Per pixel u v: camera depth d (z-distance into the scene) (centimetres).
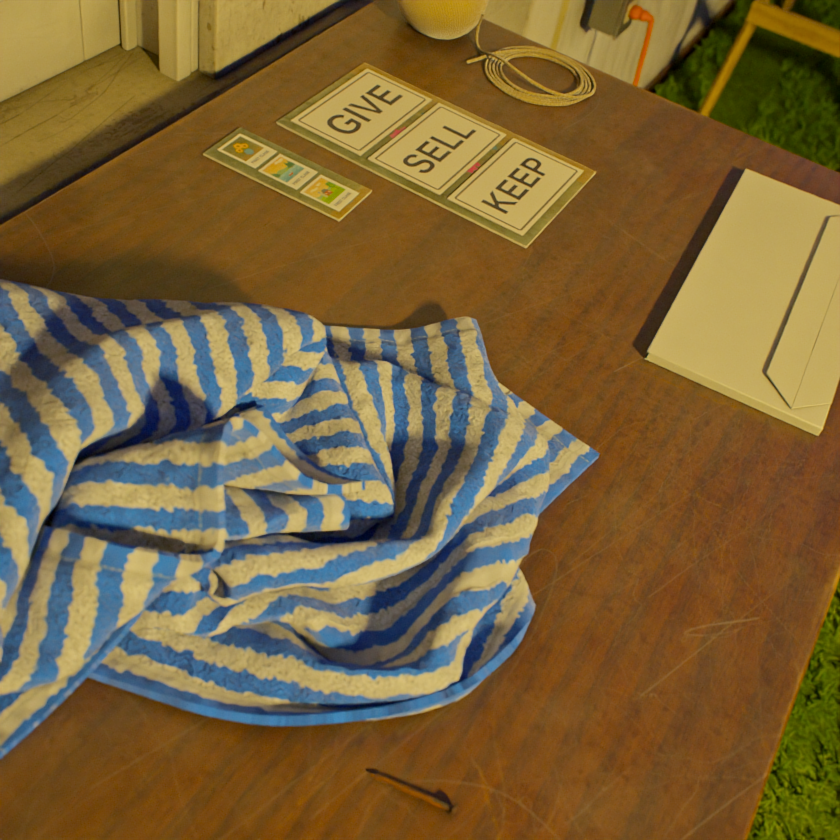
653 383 63.7
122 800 42.0
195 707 44.1
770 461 60.9
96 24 80.6
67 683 44.0
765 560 55.8
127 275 62.1
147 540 44.2
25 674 42.0
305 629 46.5
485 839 43.3
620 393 62.6
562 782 45.5
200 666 45.7
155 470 44.0
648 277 70.7
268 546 46.1
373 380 56.0
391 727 45.8
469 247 69.6
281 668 45.2
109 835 41.0
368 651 47.2
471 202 72.6
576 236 72.5
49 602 42.1
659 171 79.8
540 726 47.1
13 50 74.8
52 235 63.3
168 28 79.6
